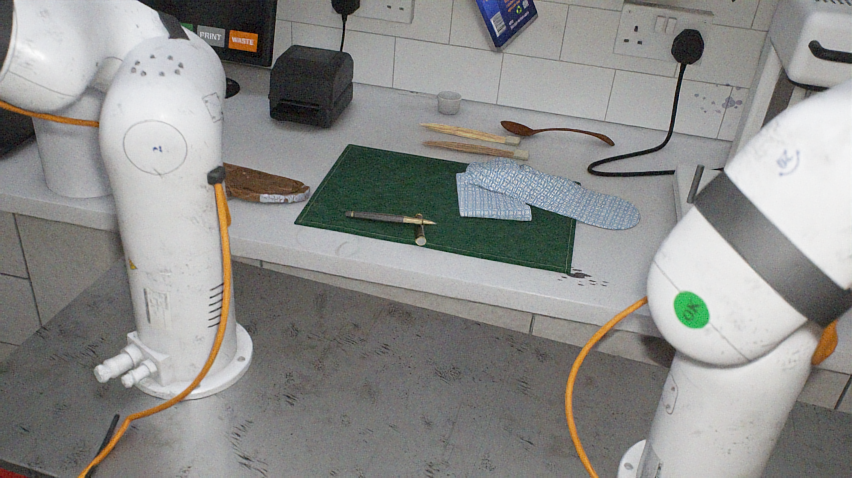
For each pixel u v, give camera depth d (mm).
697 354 503
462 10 1370
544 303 964
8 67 574
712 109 1367
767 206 429
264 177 1121
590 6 1320
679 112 1383
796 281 426
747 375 567
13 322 1255
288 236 1025
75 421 720
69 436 705
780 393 570
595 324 964
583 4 1321
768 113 1083
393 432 739
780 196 421
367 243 1025
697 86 1352
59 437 703
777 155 420
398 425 747
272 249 1011
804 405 814
